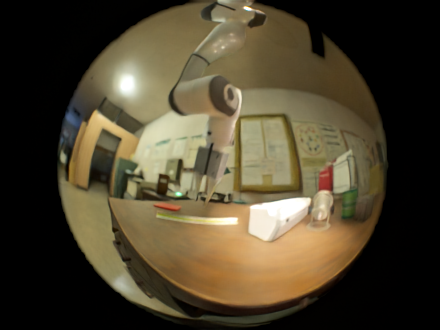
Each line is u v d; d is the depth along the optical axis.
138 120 2.507
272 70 1.045
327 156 0.829
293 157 0.999
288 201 0.313
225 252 0.143
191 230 0.235
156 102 1.921
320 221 0.189
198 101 0.156
